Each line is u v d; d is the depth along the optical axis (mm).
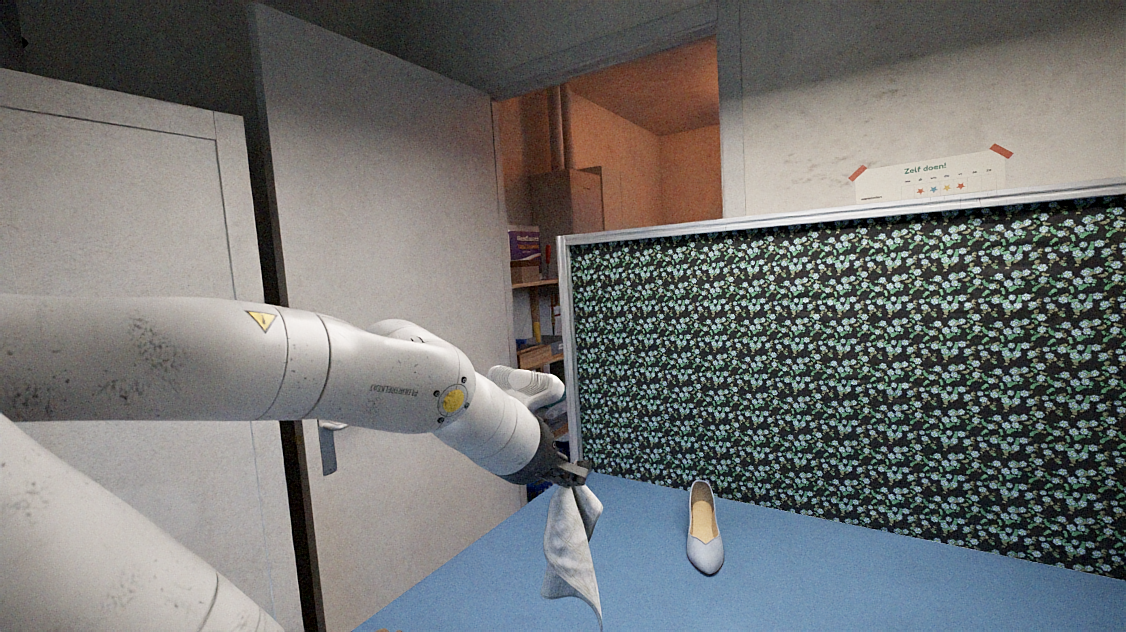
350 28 1960
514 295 2858
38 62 1218
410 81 1579
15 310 231
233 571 1074
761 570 1023
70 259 858
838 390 1151
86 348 234
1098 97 1077
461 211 1772
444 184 1702
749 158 1459
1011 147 1158
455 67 2000
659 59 2984
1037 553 987
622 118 4160
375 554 1450
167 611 196
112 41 1338
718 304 1283
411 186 1578
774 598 938
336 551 1343
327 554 1321
